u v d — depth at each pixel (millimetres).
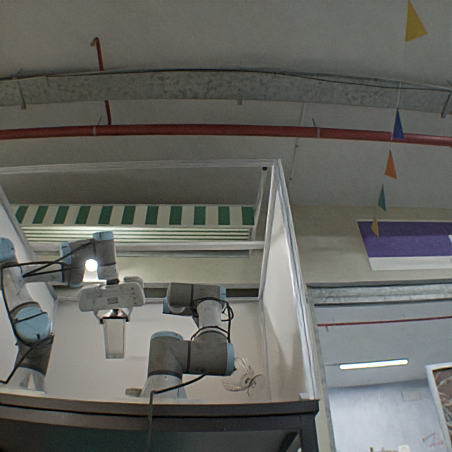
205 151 3022
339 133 2672
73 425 772
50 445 1087
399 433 6179
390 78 2575
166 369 937
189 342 1007
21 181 3163
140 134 2639
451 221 3396
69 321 1914
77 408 790
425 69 2511
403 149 3027
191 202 3406
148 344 1844
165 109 2743
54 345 1818
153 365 950
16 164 3029
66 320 1918
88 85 2446
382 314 4922
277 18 2282
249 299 2002
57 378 1702
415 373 6637
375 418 6390
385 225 3327
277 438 969
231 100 2708
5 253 976
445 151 3036
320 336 5275
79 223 2413
